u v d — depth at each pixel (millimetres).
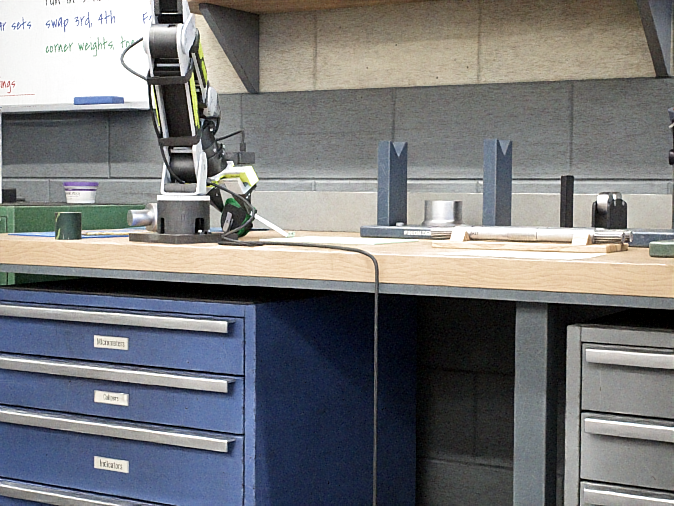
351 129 2768
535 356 1793
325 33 2791
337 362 2290
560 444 2552
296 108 2838
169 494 2158
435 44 2654
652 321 1811
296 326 2162
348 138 2773
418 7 2670
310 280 1935
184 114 2187
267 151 2884
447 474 2686
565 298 1725
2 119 3305
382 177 2473
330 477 2282
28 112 3185
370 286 1881
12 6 3251
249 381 2062
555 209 2501
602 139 2478
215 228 2832
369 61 2737
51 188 3229
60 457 2284
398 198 2502
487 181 2359
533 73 2545
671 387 1705
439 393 2687
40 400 2303
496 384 2618
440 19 2645
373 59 2732
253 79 2862
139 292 2241
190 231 2181
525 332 1799
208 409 2108
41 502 2312
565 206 2251
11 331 2332
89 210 2847
